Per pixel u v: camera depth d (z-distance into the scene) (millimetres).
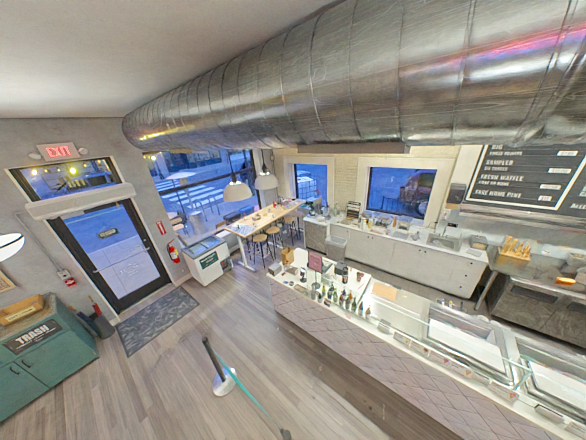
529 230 2794
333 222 4342
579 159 2294
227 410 2201
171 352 2864
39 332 2327
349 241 4208
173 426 2116
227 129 1101
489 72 418
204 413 2194
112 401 2372
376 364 2181
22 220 2372
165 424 2136
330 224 4357
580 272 2276
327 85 633
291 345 2806
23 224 2367
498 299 2733
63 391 2515
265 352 2749
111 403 2354
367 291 2500
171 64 1111
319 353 2673
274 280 2848
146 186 3326
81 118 2573
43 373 2427
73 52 865
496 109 457
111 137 2845
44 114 2158
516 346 1790
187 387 2440
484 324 2007
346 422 2028
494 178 2814
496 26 383
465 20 405
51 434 2138
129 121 2130
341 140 789
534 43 365
